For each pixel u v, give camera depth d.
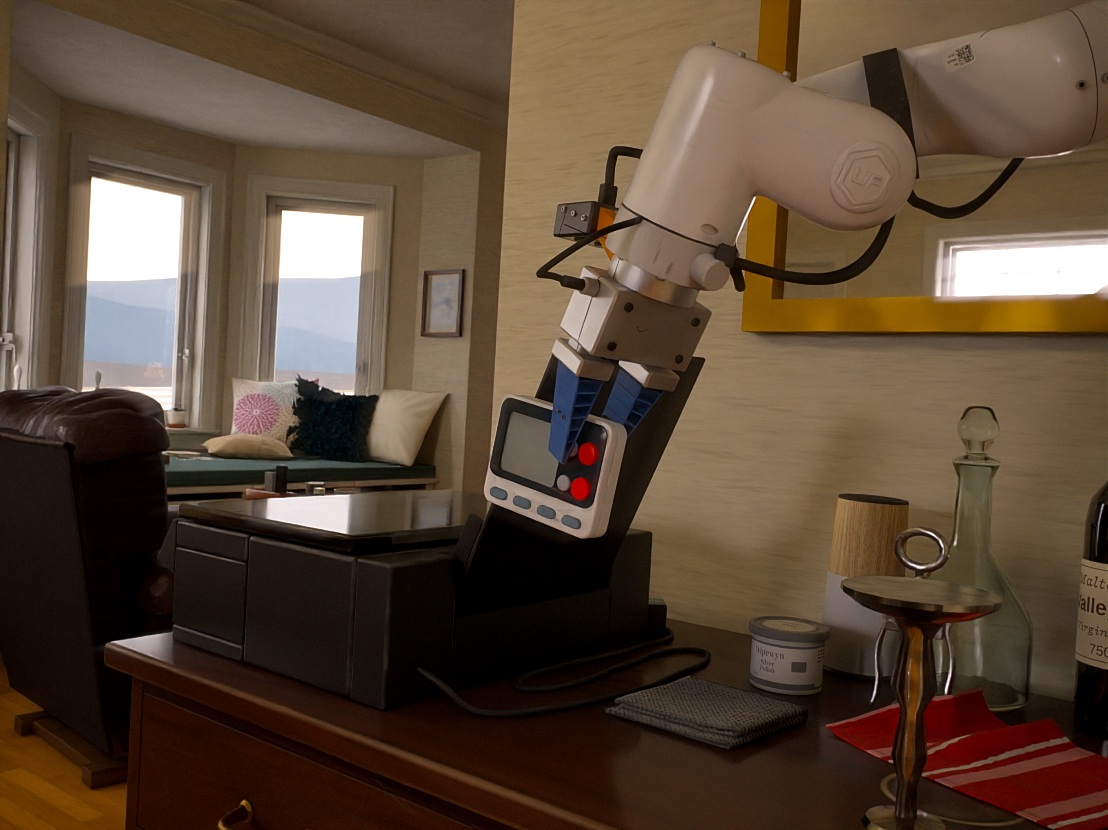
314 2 4.061
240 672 0.965
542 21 1.564
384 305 5.597
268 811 0.917
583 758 0.783
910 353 1.208
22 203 4.498
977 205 0.715
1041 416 1.118
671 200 0.594
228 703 0.913
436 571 0.909
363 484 5.073
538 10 1.569
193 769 0.990
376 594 0.876
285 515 1.011
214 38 4.085
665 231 0.599
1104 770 0.819
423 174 5.615
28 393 2.847
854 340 1.251
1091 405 1.088
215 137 5.361
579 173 1.516
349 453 5.308
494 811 0.717
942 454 1.183
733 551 1.348
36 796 2.516
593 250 1.497
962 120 0.668
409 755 0.773
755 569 1.328
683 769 0.772
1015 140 0.646
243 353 5.512
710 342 1.374
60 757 2.780
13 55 4.157
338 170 5.559
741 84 0.567
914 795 0.630
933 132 0.684
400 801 0.812
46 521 2.489
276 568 0.962
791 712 0.892
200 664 0.984
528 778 0.736
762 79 0.569
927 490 1.193
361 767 0.840
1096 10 0.606
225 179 5.431
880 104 0.630
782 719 0.880
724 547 1.356
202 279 5.406
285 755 0.903
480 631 0.962
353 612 0.896
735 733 0.831
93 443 2.348
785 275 0.603
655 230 0.601
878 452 1.230
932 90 0.669
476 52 4.545
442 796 0.749
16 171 4.474
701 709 0.892
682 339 0.655
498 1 3.945
